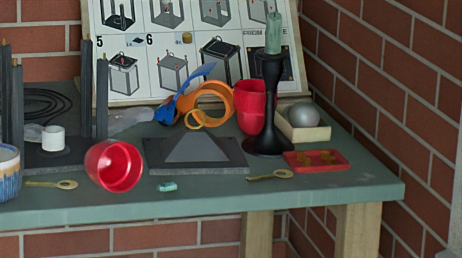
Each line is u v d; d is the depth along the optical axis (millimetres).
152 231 2298
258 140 1793
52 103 2018
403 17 1752
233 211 1621
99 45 2002
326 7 2087
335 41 2047
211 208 1612
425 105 1685
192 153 1723
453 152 1600
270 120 1788
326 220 2125
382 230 1862
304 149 1807
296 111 1854
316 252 2187
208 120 1918
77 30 2148
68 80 2158
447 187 1622
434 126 1657
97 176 1586
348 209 1709
